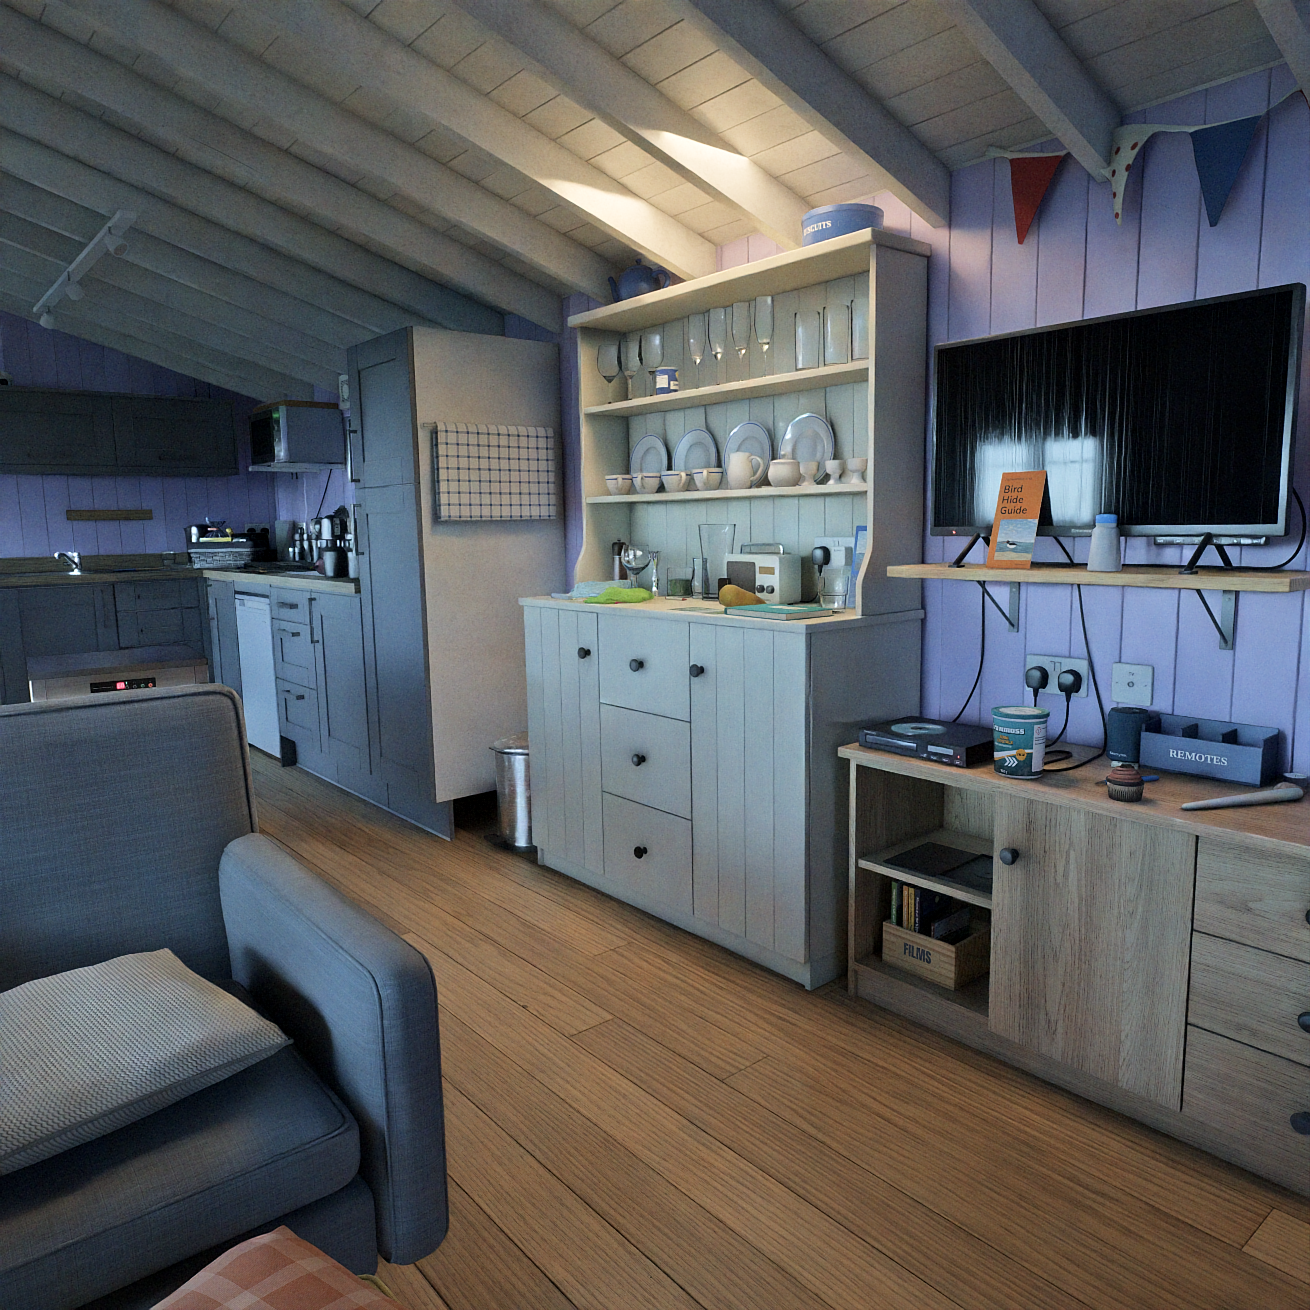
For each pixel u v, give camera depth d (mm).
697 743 2502
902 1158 1703
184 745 1584
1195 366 1787
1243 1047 1608
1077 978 1821
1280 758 1879
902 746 2099
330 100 2528
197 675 3214
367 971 1153
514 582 3523
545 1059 2037
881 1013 2202
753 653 2315
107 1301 1000
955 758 2004
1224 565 1871
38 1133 998
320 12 2108
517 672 3567
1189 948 1660
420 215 3089
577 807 2956
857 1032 2123
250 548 5267
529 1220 1566
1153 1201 1584
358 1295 847
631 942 2599
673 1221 1558
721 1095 1899
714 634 2412
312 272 3713
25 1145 987
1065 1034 1852
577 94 2092
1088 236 2058
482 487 3331
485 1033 2145
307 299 3724
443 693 3380
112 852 1505
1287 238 1784
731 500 2915
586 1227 1549
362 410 3510
